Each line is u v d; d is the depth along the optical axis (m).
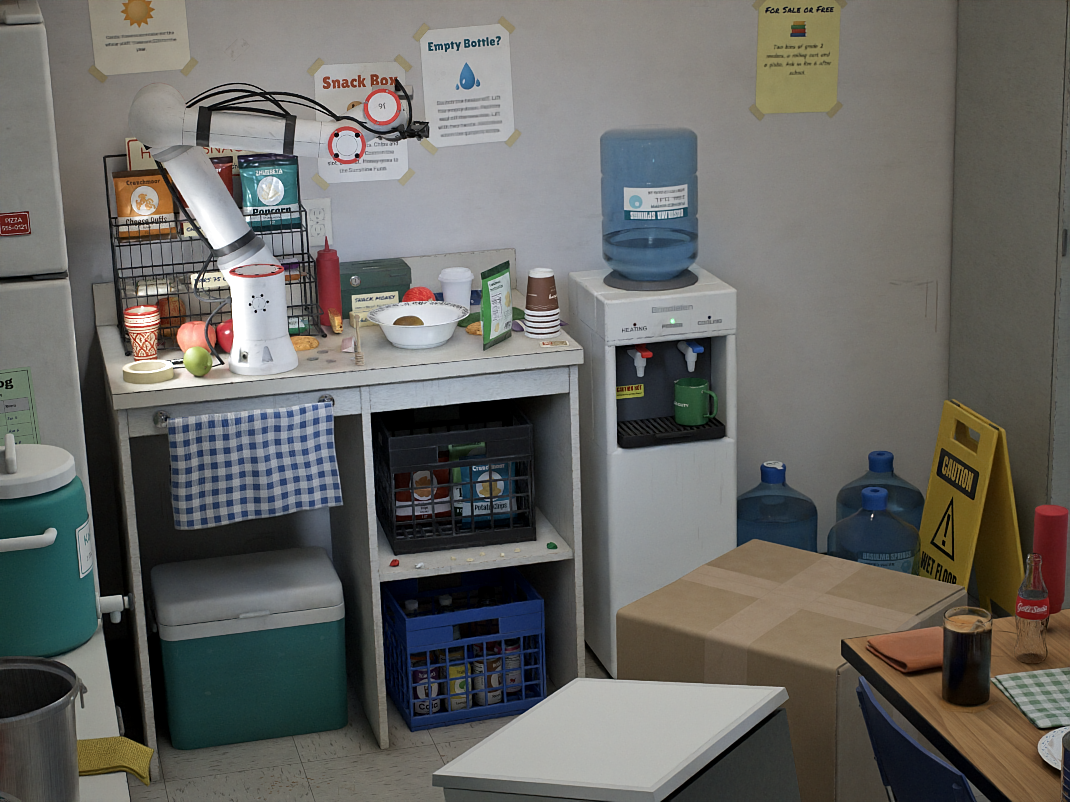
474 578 5.099
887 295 5.397
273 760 4.680
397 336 4.570
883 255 5.363
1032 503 5.100
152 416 4.378
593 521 5.020
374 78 4.904
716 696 3.400
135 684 4.949
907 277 5.397
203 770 4.642
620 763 3.183
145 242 4.873
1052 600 3.347
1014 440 5.160
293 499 4.444
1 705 2.530
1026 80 4.911
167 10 4.741
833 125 5.231
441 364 4.482
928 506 5.227
